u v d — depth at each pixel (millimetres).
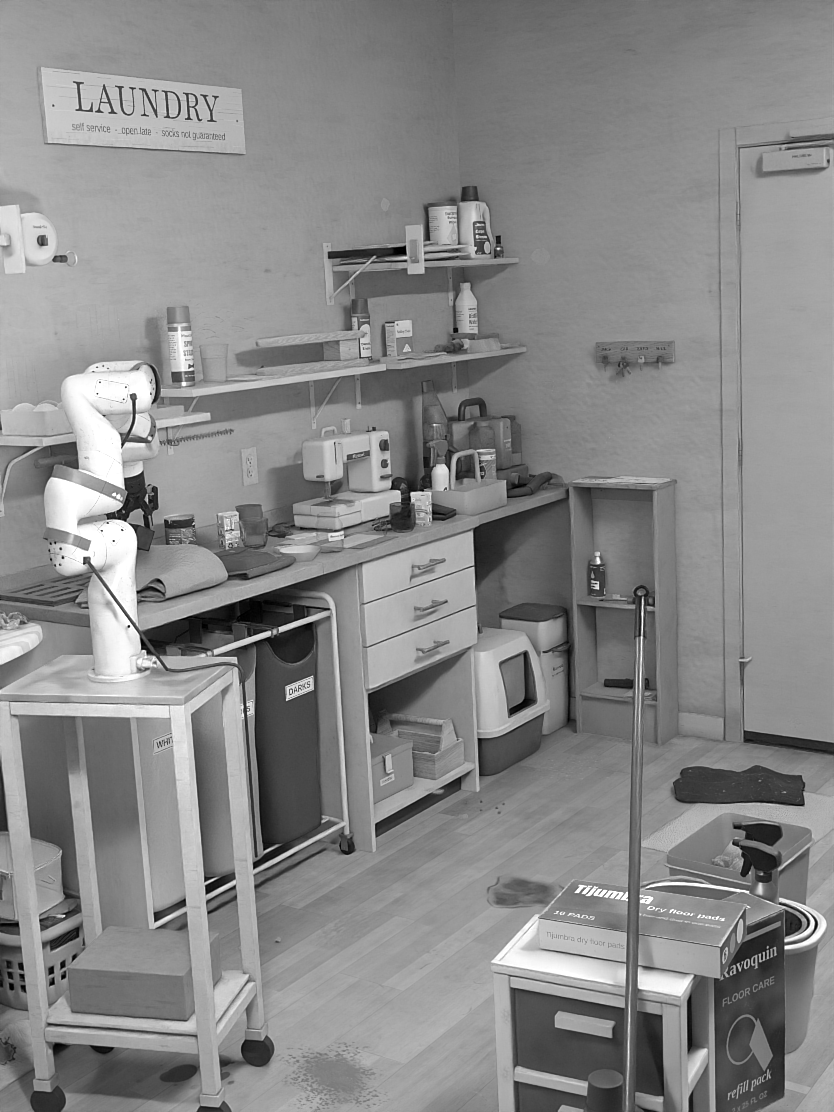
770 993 2921
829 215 4688
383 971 3623
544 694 5179
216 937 3130
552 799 4738
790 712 5075
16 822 2923
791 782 4762
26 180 3789
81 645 3563
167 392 4081
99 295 4020
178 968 2987
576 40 5068
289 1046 3291
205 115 4289
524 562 5577
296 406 4744
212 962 3108
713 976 2639
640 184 5031
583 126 5112
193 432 4360
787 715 5084
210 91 4299
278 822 4179
